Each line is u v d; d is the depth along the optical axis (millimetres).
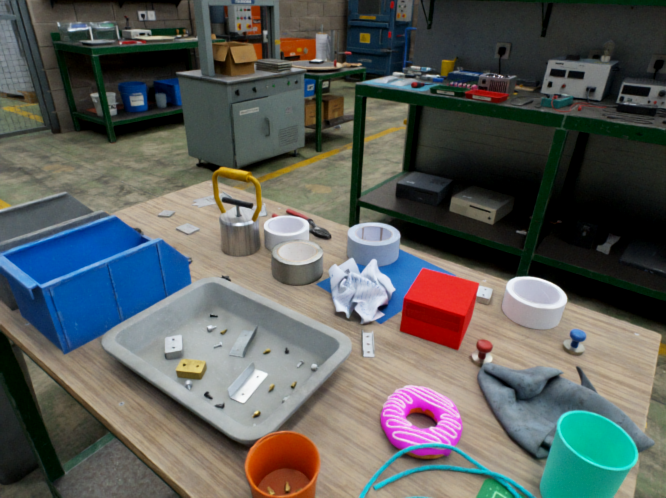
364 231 1015
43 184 3490
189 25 5500
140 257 757
